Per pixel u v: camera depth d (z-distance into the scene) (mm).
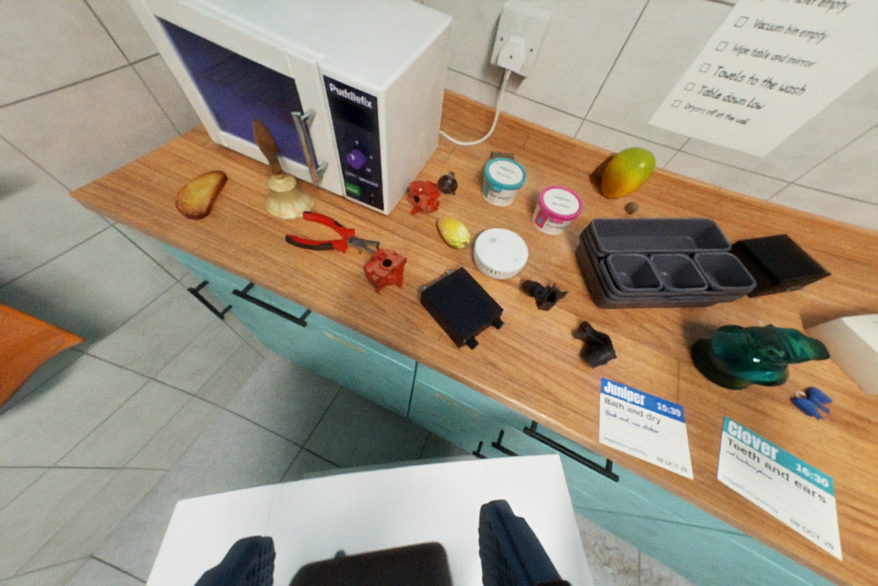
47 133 552
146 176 612
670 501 625
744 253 647
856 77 562
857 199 674
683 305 605
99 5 550
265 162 643
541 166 790
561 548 448
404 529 434
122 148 631
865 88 569
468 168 752
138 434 957
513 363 520
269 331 995
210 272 745
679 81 625
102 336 746
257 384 1295
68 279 650
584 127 740
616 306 582
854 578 448
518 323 559
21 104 523
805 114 606
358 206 647
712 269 619
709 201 742
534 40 624
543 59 678
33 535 853
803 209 713
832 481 500
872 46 537
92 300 697
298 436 1222
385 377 852
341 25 491
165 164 632
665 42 597
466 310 510
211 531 414
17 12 496
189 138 674
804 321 642
